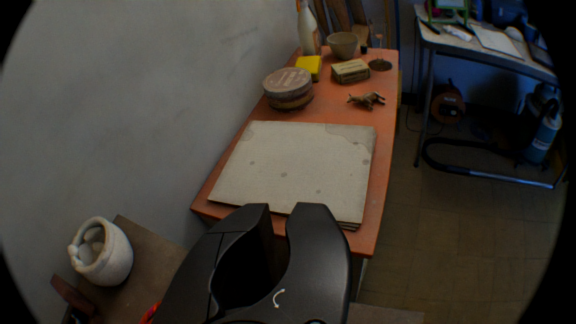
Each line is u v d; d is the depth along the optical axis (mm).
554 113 732
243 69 653
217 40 540
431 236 1054
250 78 690
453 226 1046
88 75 289
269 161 556
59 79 245
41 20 186
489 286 777
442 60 1323
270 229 154
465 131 1402
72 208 290
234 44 599
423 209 1158
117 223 351
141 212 421
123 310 250
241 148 602
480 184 1136
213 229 124
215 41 535
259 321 74
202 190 559
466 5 735
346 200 453
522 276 714
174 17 413
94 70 296
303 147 562
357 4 1207
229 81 609
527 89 1077
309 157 540
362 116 605
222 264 104
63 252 269
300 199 477
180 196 513
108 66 318
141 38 361
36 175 230
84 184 310
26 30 169
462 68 1285
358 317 209
